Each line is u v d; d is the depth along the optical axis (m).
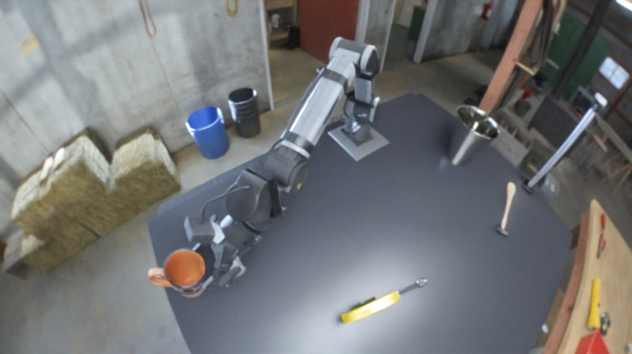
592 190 1.781
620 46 1.706
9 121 0.556
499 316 0.425
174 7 1.053
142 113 1.421
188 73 1.475
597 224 0.567
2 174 0.621
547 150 2.189
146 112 1.441
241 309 0.458
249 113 1.800
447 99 2.612
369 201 0.648
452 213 0.627
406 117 0.899
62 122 0.939
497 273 0.502
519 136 2.069
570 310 0.416
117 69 1.067
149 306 1.091
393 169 0.724
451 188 0.684
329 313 0.463
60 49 0.658
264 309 0.463
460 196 0.665
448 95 2.682
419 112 0.929
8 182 0.689
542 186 1.745
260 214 0.330
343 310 0.468
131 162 1.242
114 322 0.959
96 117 1.148
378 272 0.524
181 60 1.366
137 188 1.350
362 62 0.399
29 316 0.682
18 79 0.501
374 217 0.617
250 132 1.966
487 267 0.516
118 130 1.350
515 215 0.619
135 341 0.922
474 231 0.588
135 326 0.985
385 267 0.532
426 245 0.566
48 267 0.984
